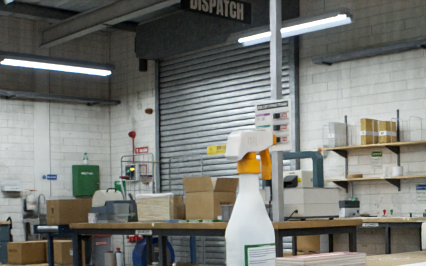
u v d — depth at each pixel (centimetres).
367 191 822.4
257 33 729.7
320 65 852.7
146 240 632.8
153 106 1047.4
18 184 996.3
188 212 550.6
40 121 1019.9
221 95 948.7
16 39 981.6
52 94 1000.7
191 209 548.4
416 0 768.3
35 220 978.9
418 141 746.3
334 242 855.2
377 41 801.8
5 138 977.4
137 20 1048.1
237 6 634.7
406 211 792.6
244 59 920.3
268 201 477.5
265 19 846.6
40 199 1024.6
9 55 802.1
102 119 1105.5
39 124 1018.9
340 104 838.1
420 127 775.5
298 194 461.4
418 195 782.0
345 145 829.4
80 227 565.4
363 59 814.8
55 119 1040.0
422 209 780.3
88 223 557.9
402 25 780.9
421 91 772.0
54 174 1041.9
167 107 1018.4
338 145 819.0
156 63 1025.3
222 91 947.4
